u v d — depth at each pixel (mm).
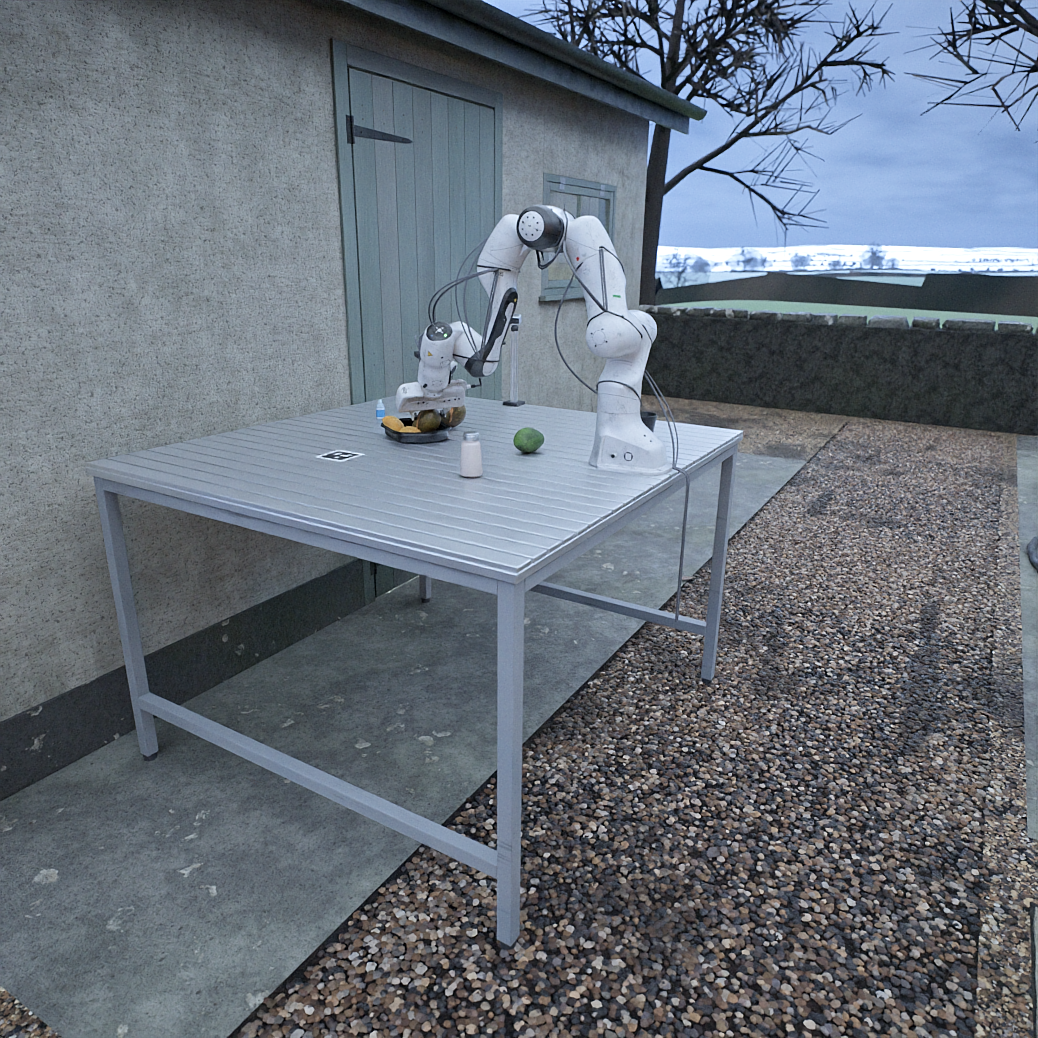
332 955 1663
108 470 1968
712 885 1859
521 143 3735
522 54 3275
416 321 3270
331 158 2738
